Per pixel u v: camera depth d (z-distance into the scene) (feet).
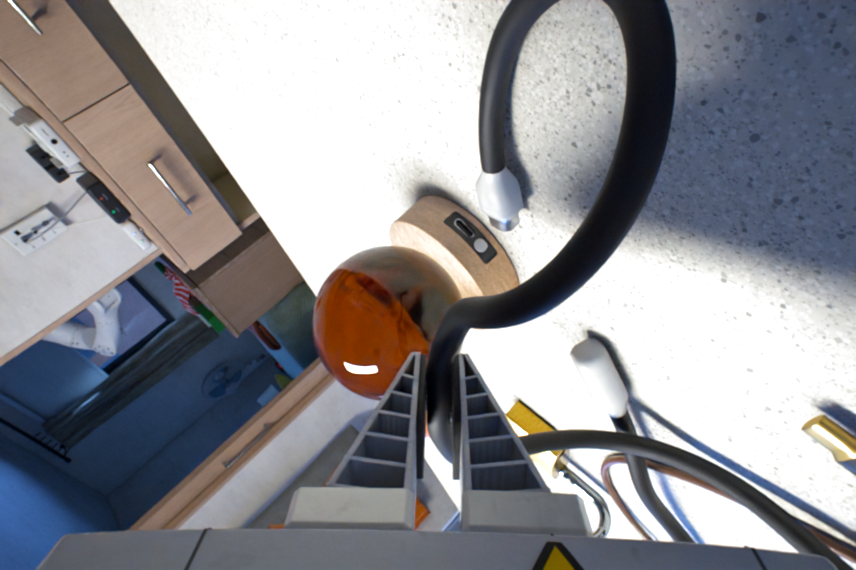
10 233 5.281
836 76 0.370
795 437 0.633
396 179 0.928
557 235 0.697
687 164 0.489
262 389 19.943
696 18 0.404
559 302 0.392
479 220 0.815
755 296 0.534
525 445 0.789
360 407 8.876
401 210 0.999
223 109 1.382
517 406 1.206
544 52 0.521
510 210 0.666
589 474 1.204
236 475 7.838
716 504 0.873
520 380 1.132
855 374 0.517
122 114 4.503
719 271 0.545
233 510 8.014
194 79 1.389
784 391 0.595
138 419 18.682
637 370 0.775
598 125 0.531
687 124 0.463
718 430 0.731
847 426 0.568
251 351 20.382
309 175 1.242
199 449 19.042
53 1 4.074
